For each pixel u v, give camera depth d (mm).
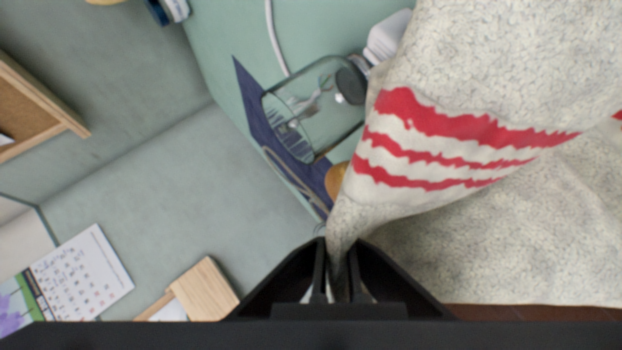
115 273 762
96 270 762
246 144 944
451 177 95
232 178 896
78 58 604
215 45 584
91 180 857
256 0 352
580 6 71
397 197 94
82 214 818
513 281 116
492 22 70
